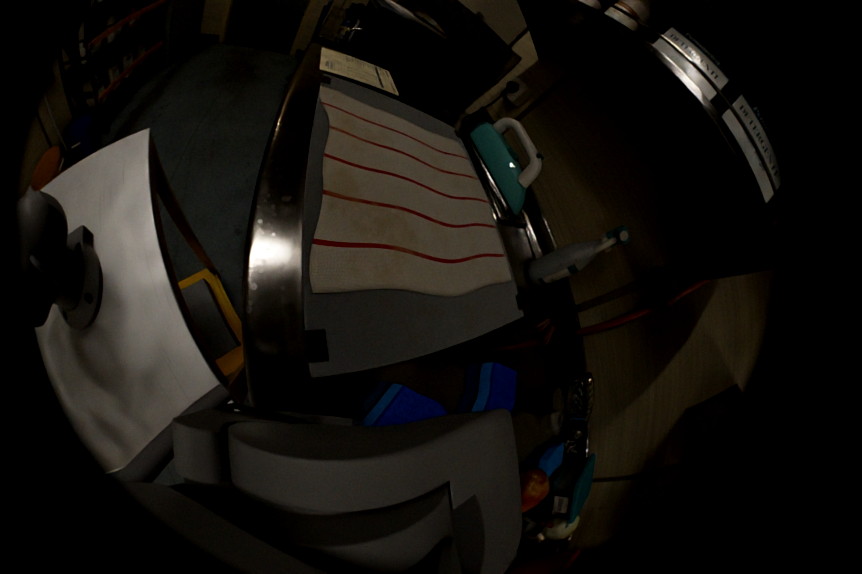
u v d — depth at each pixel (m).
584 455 0.211
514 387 0.239
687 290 0.156
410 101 0.518
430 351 0.225
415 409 0.165
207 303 0.556
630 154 0.318
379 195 0.292
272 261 0.189
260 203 0.206
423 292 0.258
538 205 0.531
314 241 0.214
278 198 0.221
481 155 0.558
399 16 0.495
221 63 1.277
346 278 0.215
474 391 0.235
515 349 0.314
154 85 0.794
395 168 0.335
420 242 0.294
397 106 0.447
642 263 0.286
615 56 0.197
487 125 0.553
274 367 0.145
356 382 0.176
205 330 0.510
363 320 0.205
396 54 0.625
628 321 0.288
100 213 0.097
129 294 0.107
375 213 0.274
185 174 0.852
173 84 0.919
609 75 0.282
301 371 0.156
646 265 0.276
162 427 0.062
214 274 0.696
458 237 0.344
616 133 0.345
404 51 0.618
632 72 0.180
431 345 0.230
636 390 0.202
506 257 0.404
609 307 0.340
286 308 0.177
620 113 0.326
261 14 1.847
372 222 0.265
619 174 0.349
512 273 0.392
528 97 0.566
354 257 0.231
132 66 0.455
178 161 0.841
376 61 0.640
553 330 0.397
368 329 0.203
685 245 0.189
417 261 0.276
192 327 0.158
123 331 0.085
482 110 0.720
